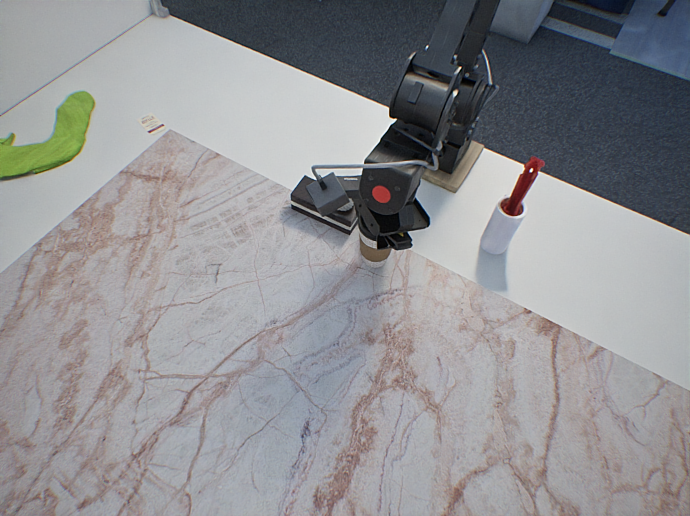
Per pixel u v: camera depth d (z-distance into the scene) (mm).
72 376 699
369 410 684
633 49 2376
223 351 726
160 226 846
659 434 678
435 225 868
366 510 616
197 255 816
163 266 803
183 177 909
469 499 626
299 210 865
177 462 640
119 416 670
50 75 1041
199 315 756
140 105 1016
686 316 783
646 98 2181
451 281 803
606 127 2070
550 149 1989
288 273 802
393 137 602
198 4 2484
